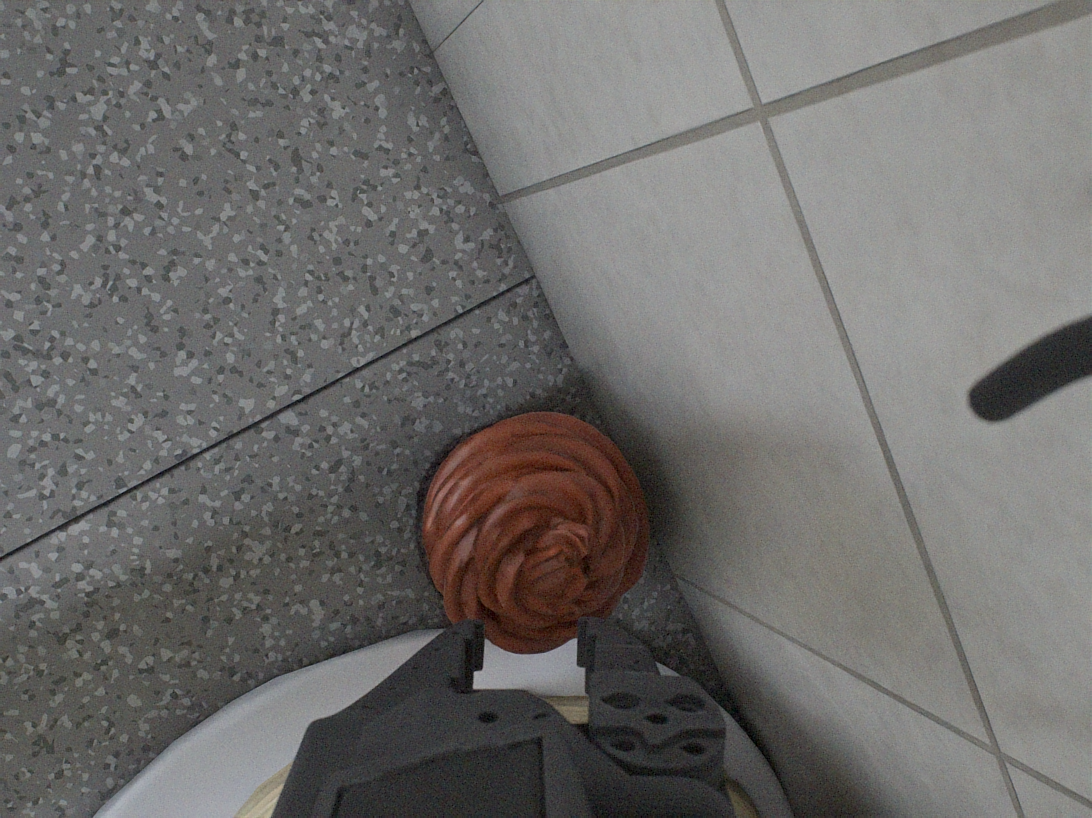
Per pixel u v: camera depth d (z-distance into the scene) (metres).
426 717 0.137
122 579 0.277
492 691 0.146
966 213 0.137
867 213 0.155
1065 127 0.116
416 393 0.303
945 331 0.153
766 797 0.359
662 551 0.344
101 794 0.282
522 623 0.261
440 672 0.181
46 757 0.276
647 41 0.185
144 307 0.271
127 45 0.261
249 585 0.291
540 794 0.098
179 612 0.284
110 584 0.276
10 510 0.264
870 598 0.222
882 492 0.194
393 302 0.297
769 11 0.151
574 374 0.323
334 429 0.295
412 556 0.309
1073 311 0.129
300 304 0.287
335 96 0.283
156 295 0.272
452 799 0.100
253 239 0.279
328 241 0.287
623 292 0.257
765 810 0.360
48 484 0.267
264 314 0.283
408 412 0.303
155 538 0.279
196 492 0.282
